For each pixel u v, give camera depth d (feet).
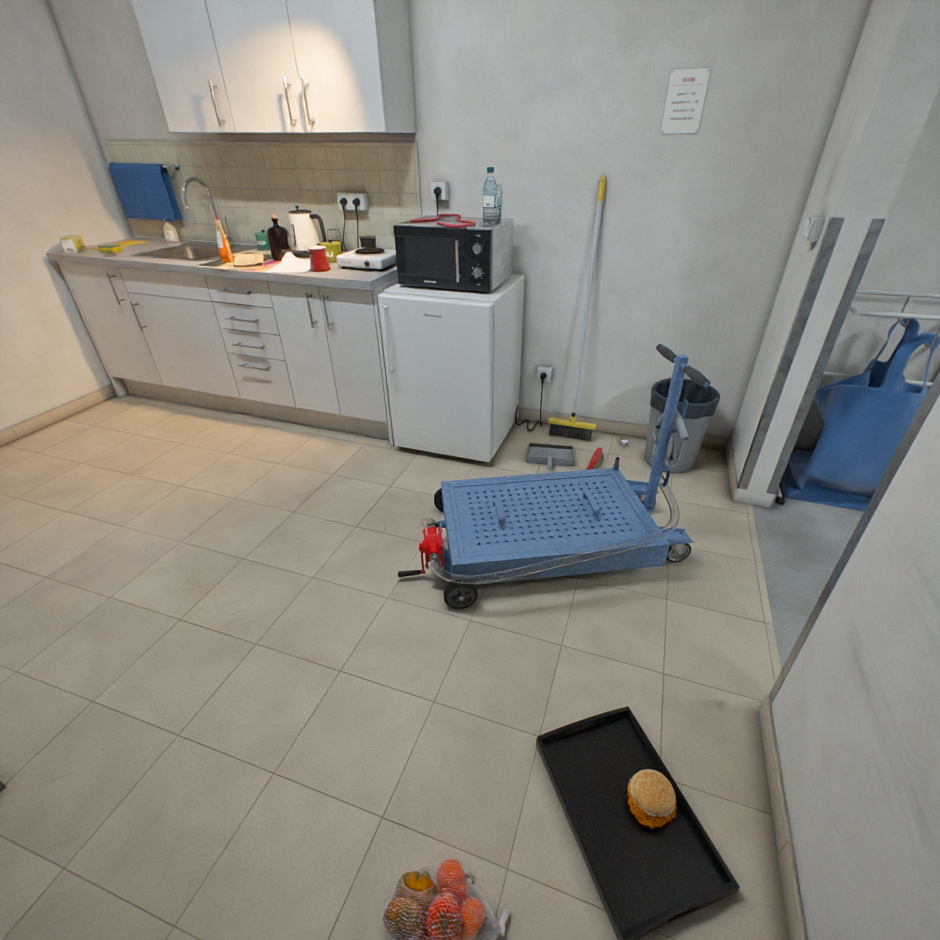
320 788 4.428
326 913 3.728
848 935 2.986
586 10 6.703
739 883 3.865
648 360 8.778
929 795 2.521
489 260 7.237
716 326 8.149
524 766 4.567
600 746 4.668
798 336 6.398
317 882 3.879
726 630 5.809
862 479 7.234
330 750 4.698
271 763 4.608
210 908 3.762
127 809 4.314
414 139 8.175
